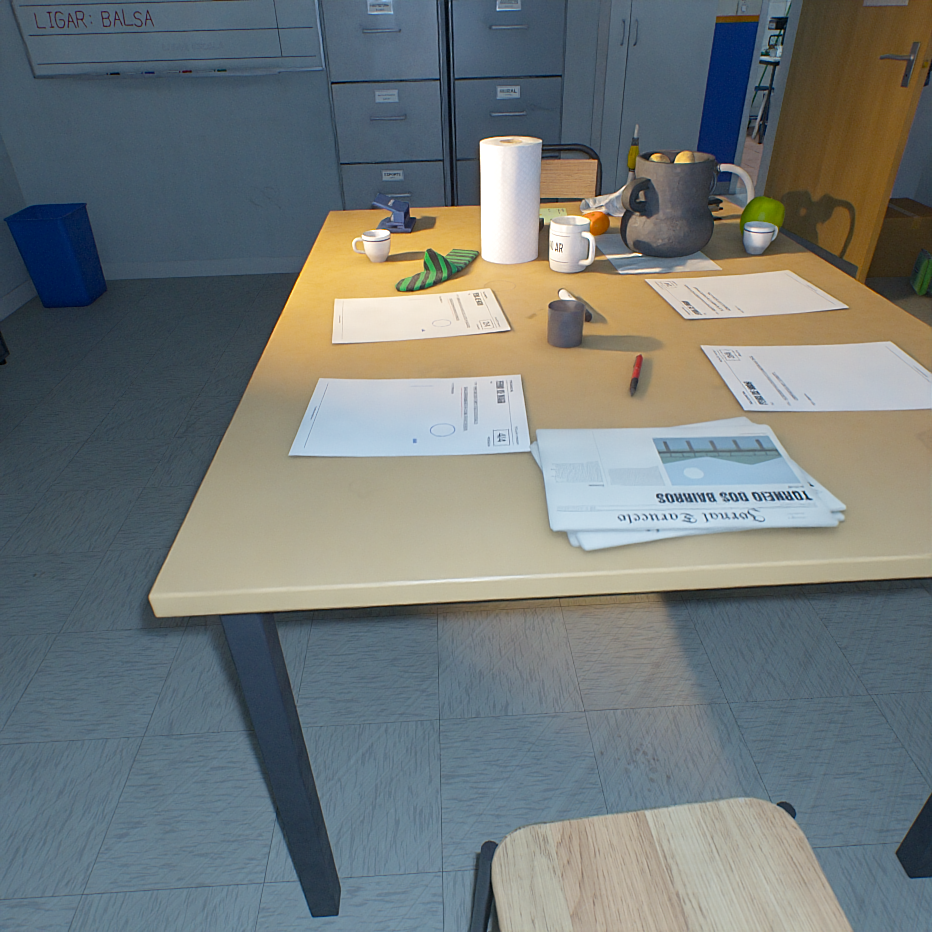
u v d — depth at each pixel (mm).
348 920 1108
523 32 2736
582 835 759
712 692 1457
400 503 765
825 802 1252
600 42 3343
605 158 4878
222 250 3807
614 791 1279
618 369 1034
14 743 1394
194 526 739
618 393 970
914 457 818
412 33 2719
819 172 3280
